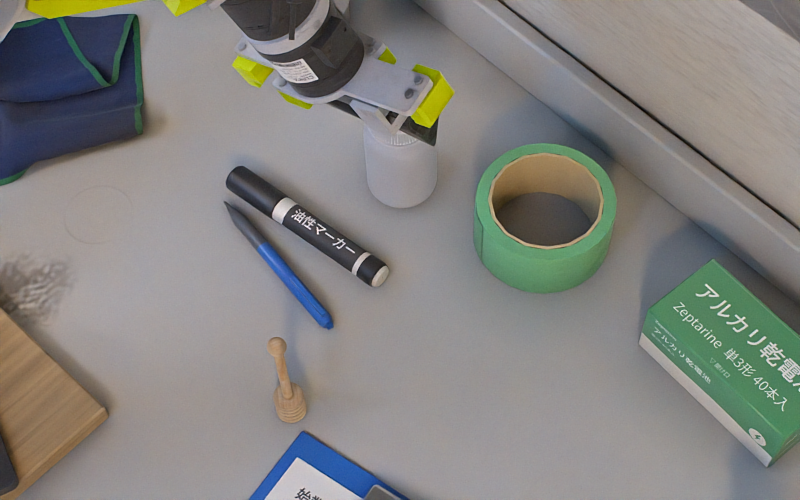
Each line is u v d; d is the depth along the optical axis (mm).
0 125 1055
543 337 965
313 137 1054
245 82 1081
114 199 1030
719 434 926
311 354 962
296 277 982
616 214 1013
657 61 943
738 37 859
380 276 975
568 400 940
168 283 993
